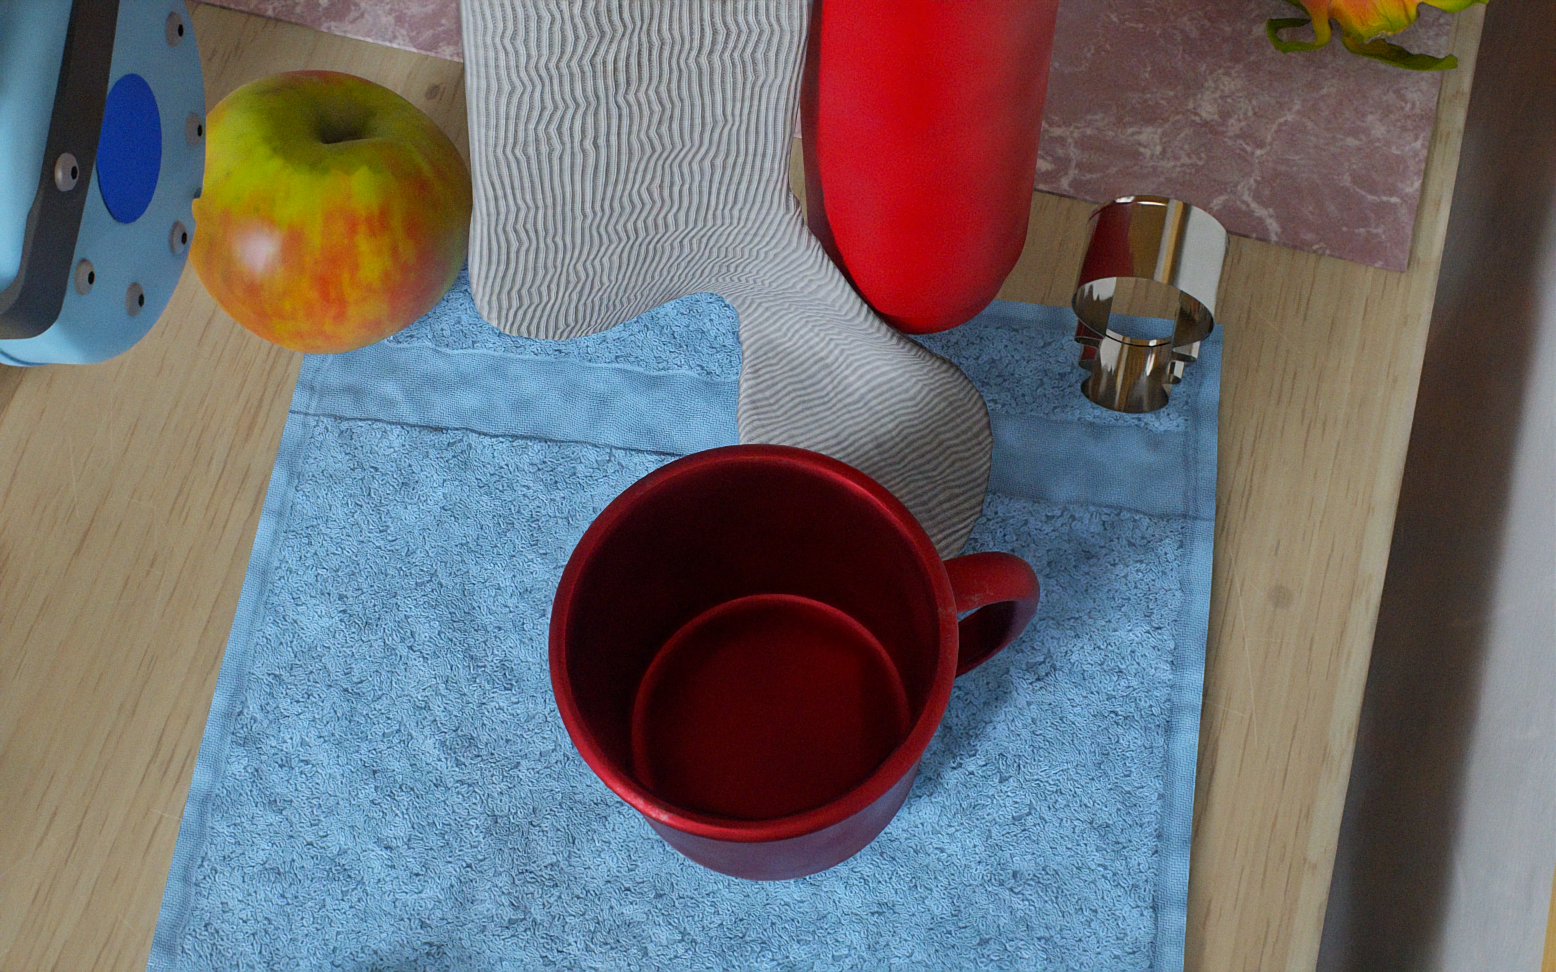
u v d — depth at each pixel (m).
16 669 0.515
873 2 0.362
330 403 0.537
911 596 0.446
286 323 0.503
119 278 0.397
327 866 0.488
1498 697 0.507
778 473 0.442
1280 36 0.571
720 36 0.374
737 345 0.538
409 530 0.521
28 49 0.355
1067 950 0.472
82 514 0.531
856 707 0.493
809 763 0.488
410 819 0.491
